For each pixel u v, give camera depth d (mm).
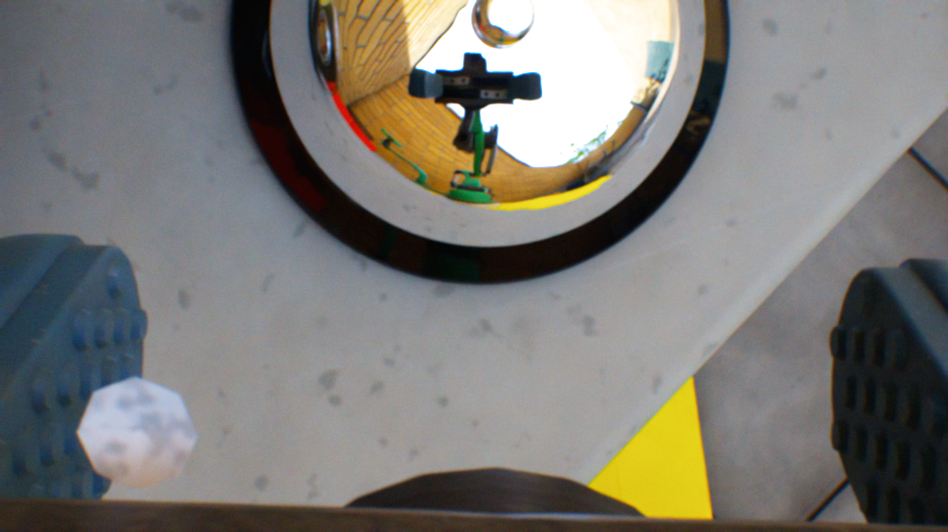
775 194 218
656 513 914
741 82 215
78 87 210
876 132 218
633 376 220
